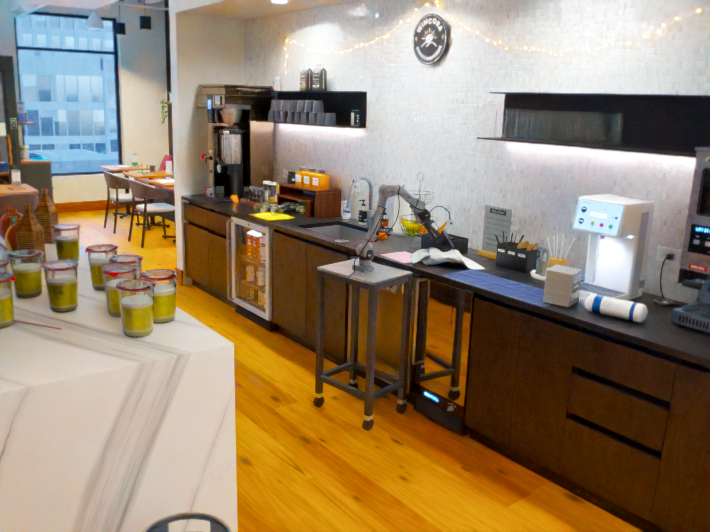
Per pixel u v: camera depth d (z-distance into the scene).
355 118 4.773
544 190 3.647
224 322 5.247
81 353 1.707
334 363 4.488
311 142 5.411
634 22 3.107
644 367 2.596
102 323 1.941
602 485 2.818
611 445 2.759
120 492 1.699
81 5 6.959
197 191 6.113
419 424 3.662
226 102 5.471
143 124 10.456
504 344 3.169
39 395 1.519
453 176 4.187
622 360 2.671
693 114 2.937
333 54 5.027
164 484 1.775
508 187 3.846
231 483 1.913
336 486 3.038
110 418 1.640
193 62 5.826
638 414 2.641
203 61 5.881
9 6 8.571
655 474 2.610
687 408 2.472
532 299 3.059
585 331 2.858
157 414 1.719
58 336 1.822
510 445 3.216
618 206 2.917
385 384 4.072
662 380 2.540
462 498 2.971
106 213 8.812
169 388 1.724
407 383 3.791
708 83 2.872
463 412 3.461
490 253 3.898
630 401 2.663
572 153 3.475
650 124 3.105
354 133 4.942
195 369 1.761
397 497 2.966
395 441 3.467
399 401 3.757
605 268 3.147
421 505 2.910
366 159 4.866
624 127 3.214
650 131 3.110
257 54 5.926
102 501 1.672
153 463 1.741
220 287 5.633
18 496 1.535
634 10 3.099
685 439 2.492
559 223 3.596
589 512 2.885
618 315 2.788
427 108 4.295
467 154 4.069
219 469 1.876
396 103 4.528
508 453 3.320
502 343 3.178
